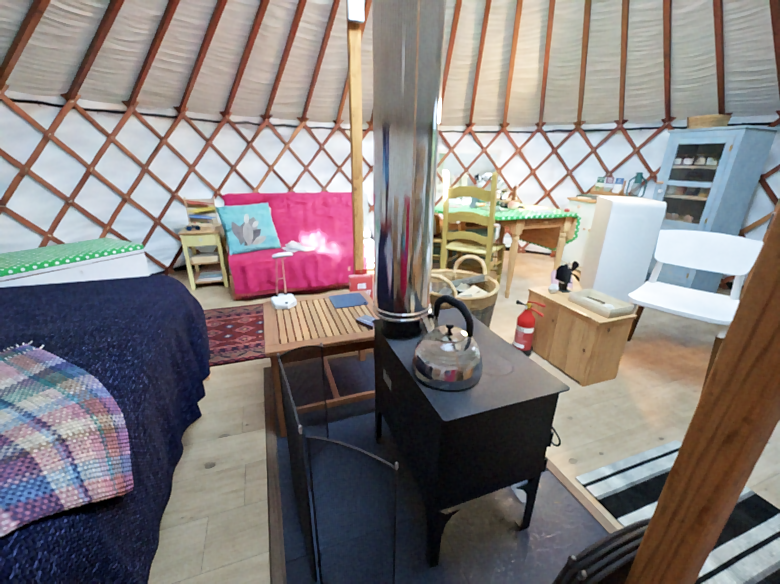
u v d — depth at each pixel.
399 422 1.156
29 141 2.602
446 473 0.912
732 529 1.170
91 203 3.004
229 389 1.842
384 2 0.853
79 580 0.617
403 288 1.099
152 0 2.223
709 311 1.763
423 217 1.036
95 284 1.497
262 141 3.959
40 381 0.830
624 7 2.511
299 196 3.452
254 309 2.811
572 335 1.938
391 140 0.952
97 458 0.726
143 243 3.364
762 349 0.360
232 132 3.753
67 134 2.788
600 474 1.366
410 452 1.084
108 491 0.710
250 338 2.358
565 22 2.772
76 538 0.621
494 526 1.161
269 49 2.934
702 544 0.450
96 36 2.308
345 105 3.931
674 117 3.482
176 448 1.180
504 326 2.604
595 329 1.794
